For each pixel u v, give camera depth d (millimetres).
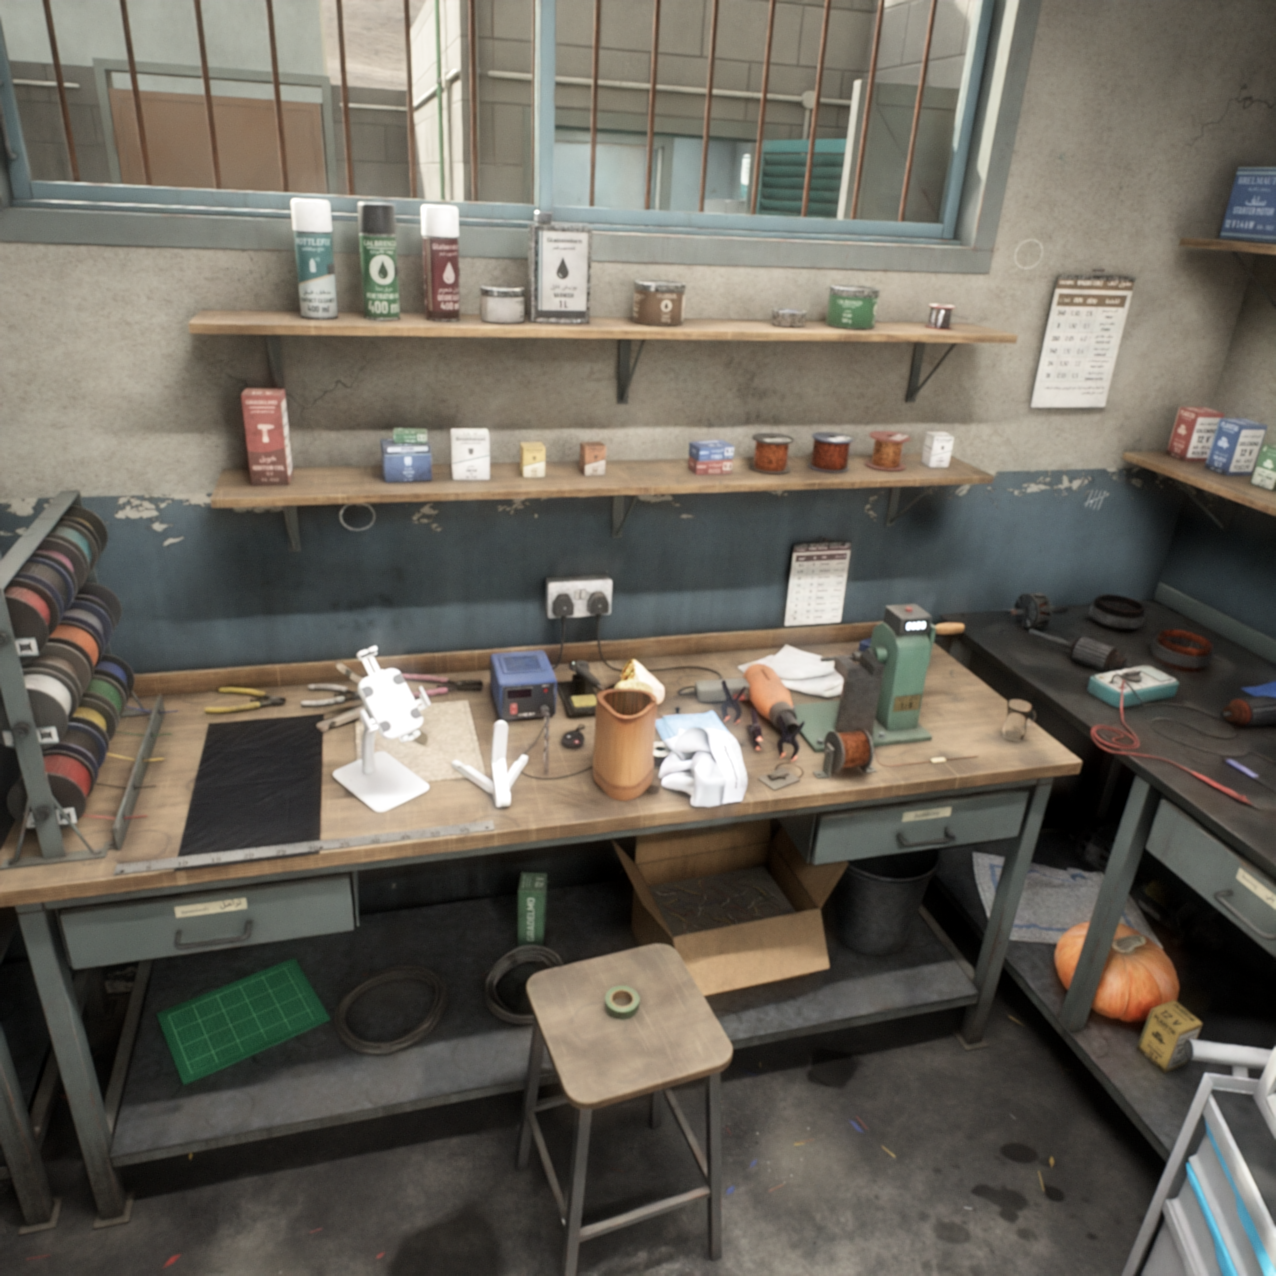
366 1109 1915
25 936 1558
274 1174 1958
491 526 2109
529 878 2306
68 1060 1678
